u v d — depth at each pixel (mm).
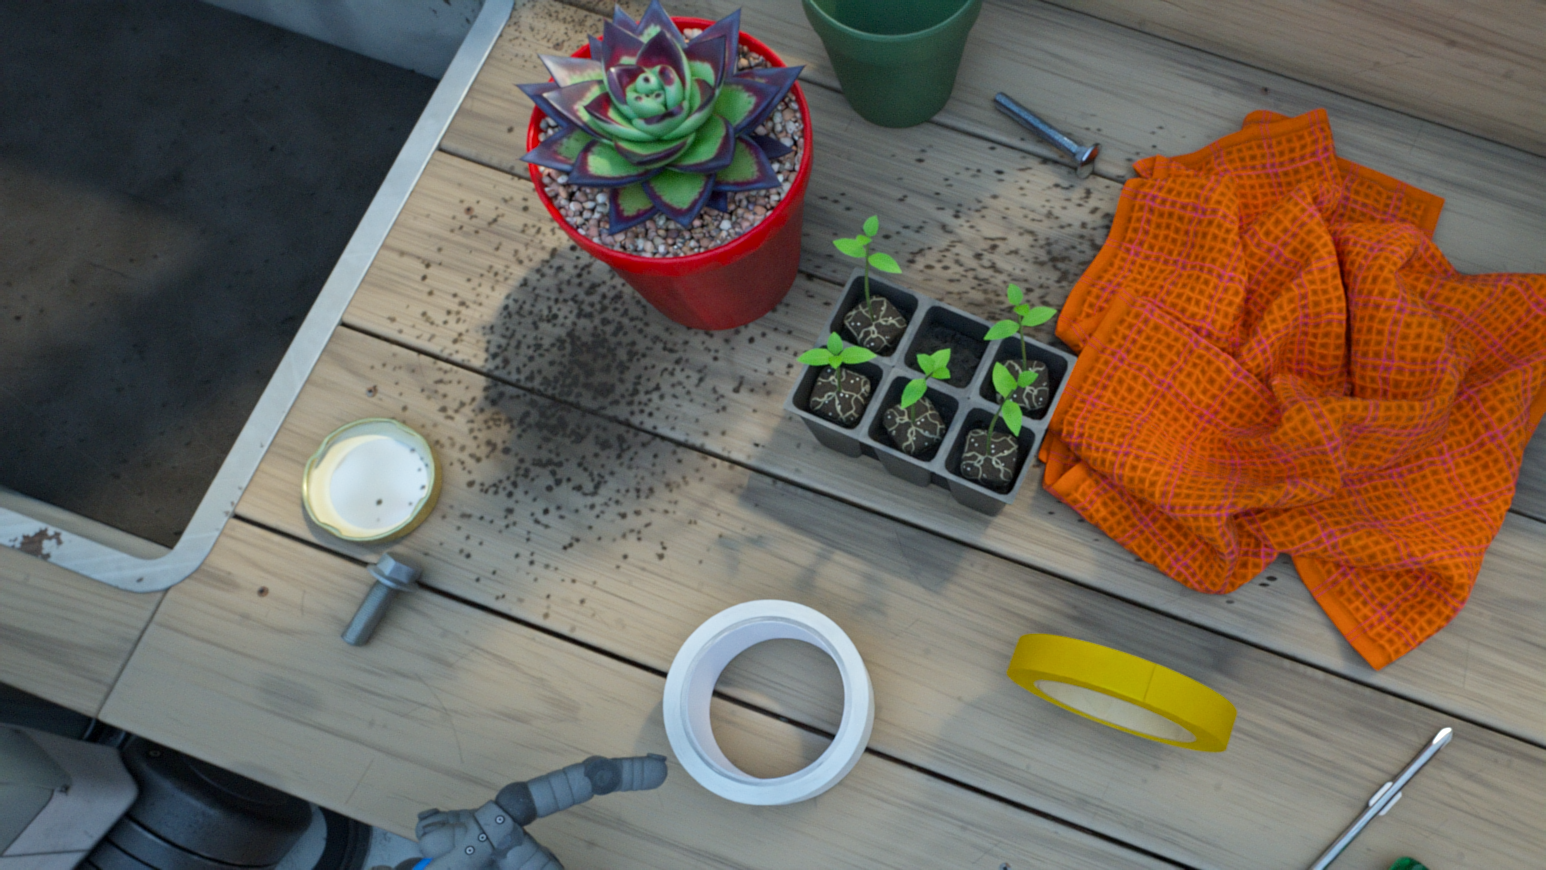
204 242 684
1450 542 501
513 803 395
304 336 551
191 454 648
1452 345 543
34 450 647
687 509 534
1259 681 517
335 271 561
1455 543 500
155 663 510
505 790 398
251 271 678
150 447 649
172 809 577
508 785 400
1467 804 504
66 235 684
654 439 542
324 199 693
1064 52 605
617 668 513
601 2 608
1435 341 499
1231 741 509
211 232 686
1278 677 517
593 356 553
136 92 711
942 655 517
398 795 496
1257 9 563
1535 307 536
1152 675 406
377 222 568
